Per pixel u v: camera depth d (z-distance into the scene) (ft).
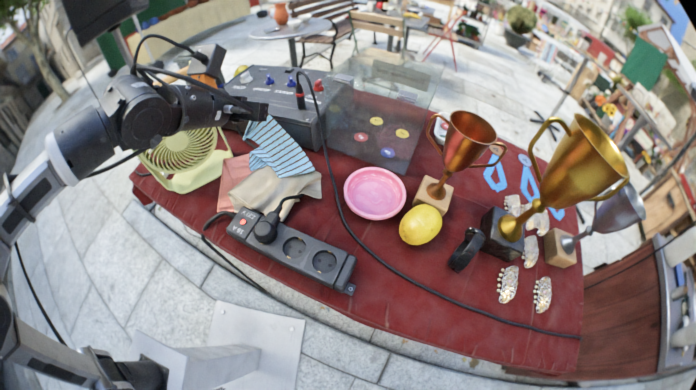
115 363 0.641
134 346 0.981
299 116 1.491
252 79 1.837
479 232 1.123
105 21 1.026
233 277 3.221
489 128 0.919
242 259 1.326
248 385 2.325
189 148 1.353
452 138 0.931
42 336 0.246
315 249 1.170
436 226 1.174
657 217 2.602
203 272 3.233
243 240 1.202
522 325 0.981
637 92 1.510
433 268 1.236
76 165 0.332
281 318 2.884
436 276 1.209
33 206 0.225
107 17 1.005
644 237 3.477
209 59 0.662
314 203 1.475
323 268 1.148
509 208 1.454
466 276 1.199
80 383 0.323
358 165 1.652
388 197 1.467
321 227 1.383
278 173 1.487
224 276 3.219
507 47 12.536
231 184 1.537
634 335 0.619
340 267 1.119
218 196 1.507
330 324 3.168
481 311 1.061
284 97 1.638
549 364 0.815
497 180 1.598
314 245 1.182
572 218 1.393
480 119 0.946
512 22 10.910
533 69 10.293
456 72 7.886
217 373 1.493
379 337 3.052
